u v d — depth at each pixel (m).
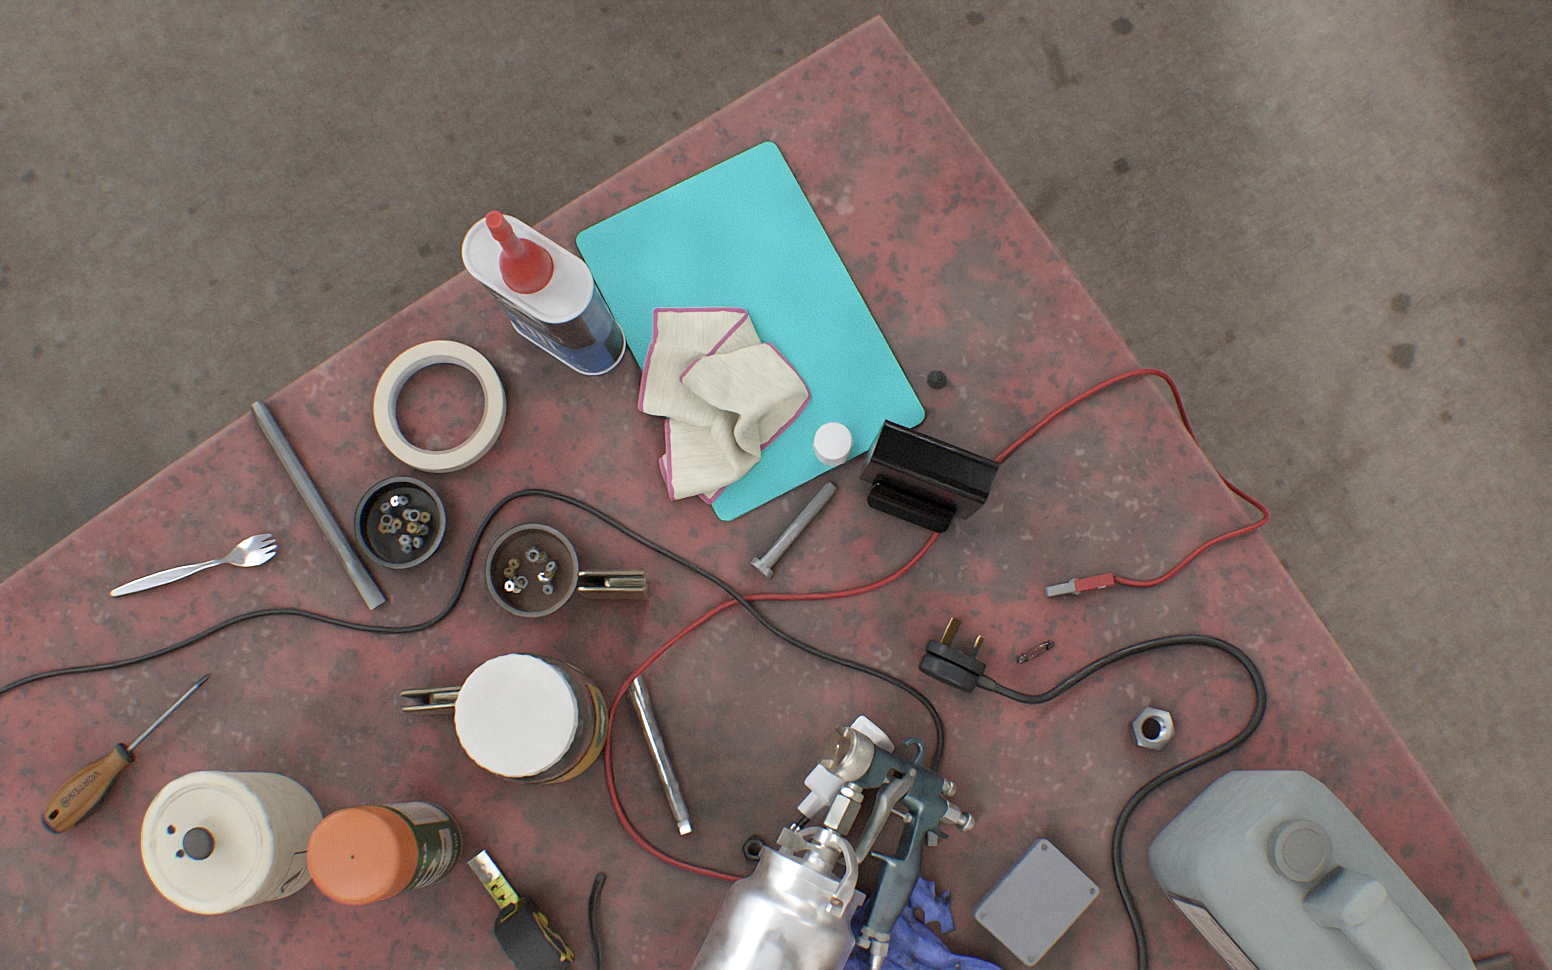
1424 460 2.160
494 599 1.218
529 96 2.249
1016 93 2.252
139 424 2.162
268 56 2.262
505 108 2.246
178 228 2.214
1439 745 2.090
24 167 2.232
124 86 2.254
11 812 1.206
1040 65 2.260
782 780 1.216
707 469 1.248
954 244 1.292
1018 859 1.194
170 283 2.199
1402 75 2.264
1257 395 2.175
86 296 2.196
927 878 1.203
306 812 1.169
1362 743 1.222
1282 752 1.220
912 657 1.233
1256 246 2.213
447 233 2.212
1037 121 2.245
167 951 1.188
